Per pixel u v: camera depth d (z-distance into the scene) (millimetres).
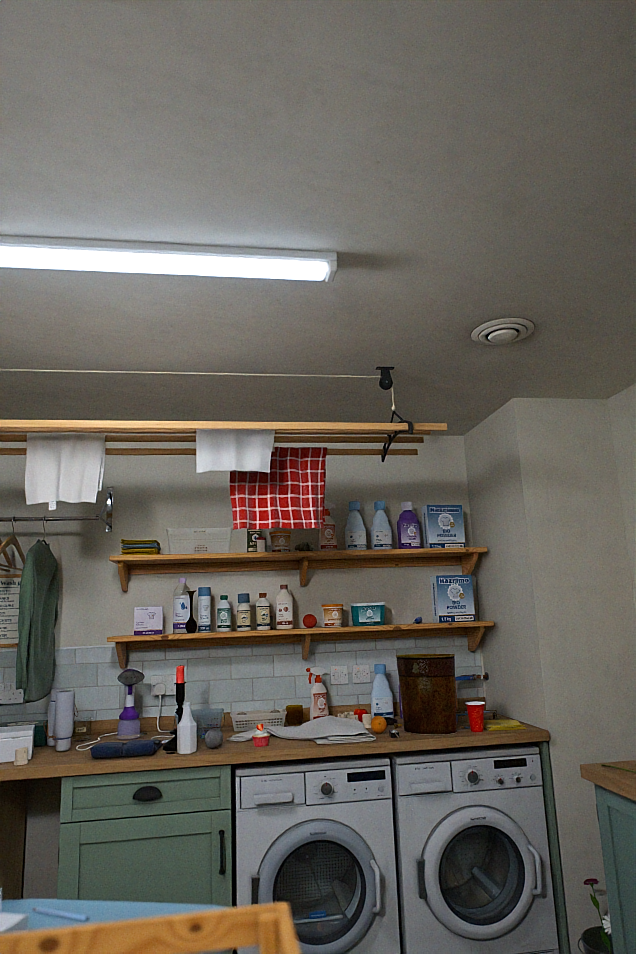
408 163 1367
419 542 3196
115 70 1110
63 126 1229
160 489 3203
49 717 2698
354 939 2331
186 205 1477
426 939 2407
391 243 1660
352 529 3146
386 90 1174
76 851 2268
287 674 3110
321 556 3053
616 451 2918
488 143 1318
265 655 3114
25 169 1341
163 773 2363
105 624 3032
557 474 2867
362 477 3375
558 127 1281
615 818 1983
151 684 2976
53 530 3085
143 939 779
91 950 768
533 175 1421
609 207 1546
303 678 3117
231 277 1795
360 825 2456
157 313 1987
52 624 2840
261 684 3082
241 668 3084
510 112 1238
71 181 1382
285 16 1022
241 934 797
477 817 2484
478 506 3313
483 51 1100
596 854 2547
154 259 1612
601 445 2930
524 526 2813
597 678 2698
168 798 2355
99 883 2265
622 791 1877
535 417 2909
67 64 1094
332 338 2215
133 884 2280
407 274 1816
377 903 2326
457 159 1361
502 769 2574
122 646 2888
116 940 774
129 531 3138
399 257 1727
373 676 3169
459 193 1472
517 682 2887
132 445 3227
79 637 3003
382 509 3205
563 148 1341
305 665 3132
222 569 3147
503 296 1965
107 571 3083
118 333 2113
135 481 3192
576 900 2499
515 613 2903
